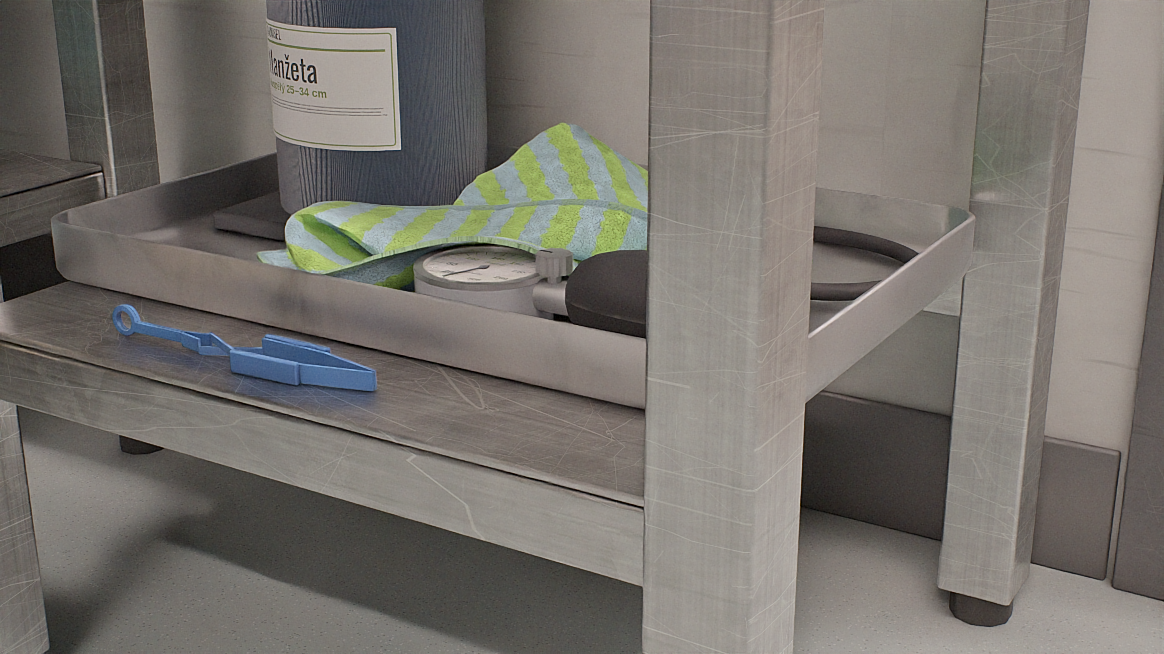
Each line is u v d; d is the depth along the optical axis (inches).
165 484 39.17
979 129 29.14
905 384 35.61
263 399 23.23
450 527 21.88
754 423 18.36
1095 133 31.70
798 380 19.25
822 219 30.84
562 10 37.59
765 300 17.91
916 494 36.01
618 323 23.61
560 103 38.40
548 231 27.74
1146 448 32.55
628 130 37.58
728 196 17.63
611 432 21.97
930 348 35.02
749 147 17.31
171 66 45.18
